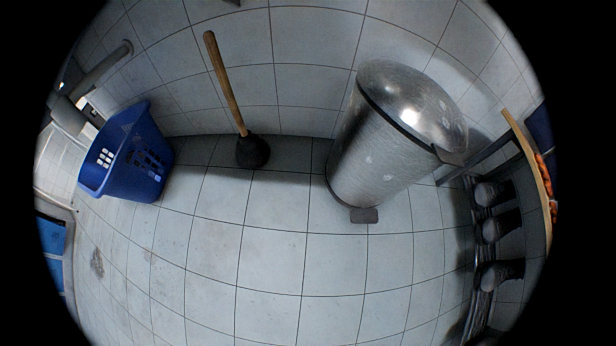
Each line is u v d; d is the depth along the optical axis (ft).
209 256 1.291
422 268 1.197
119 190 0.853
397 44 0.653
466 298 0.850
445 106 0.426
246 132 1.390
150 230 1.338
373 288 1.167
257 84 1.203
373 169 0.834
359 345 0.879
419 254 1.272
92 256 0.909
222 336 0.914
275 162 1.730
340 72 1.021
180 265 1.214
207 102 1.379
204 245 1.334
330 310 1.096
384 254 1.309
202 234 1.380
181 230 1.379
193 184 1.611
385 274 1.219
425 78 0.501
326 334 0.976
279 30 0.722
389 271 1.229
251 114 1.582
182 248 1.297
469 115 0.903
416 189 1.603
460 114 0.453
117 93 0.875
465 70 0.527
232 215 1.478
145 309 0.859
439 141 0.430
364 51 0.796
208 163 1.728
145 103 1.018
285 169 1.694
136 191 1.097
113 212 1.366
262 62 0.986
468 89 0.661
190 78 1.049
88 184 0.816
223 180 1.636
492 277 0.422
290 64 1.003
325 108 1.430
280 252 1.342
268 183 1.626
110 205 1.409
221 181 1.631
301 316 1.074
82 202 1.324
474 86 0.590
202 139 1.892
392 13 0.444
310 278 1.240
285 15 0.610
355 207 1.379
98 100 0.784
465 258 1.141
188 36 0.643
